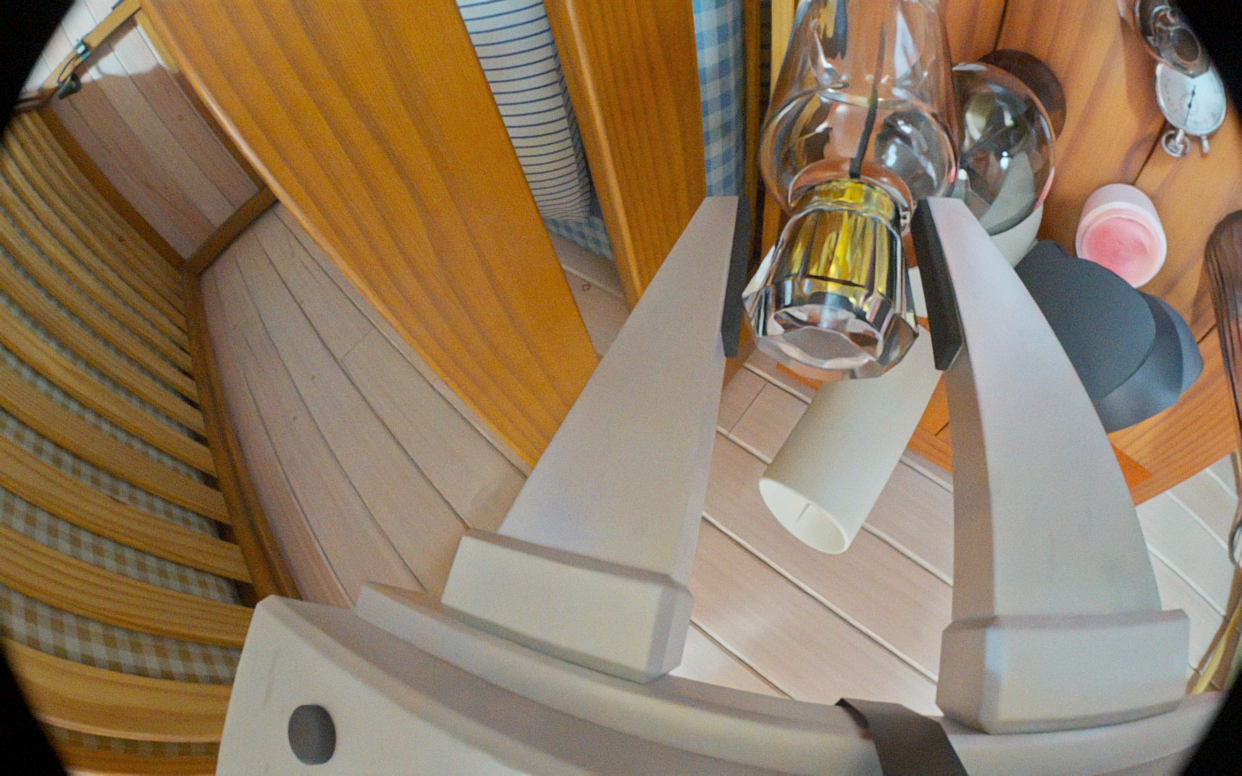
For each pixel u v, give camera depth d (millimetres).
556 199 530
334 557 651
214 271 1347
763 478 374
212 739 284
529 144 450
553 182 500
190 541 493
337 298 1013
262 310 1085
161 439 590
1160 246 143
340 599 611
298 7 101
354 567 636
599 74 220
